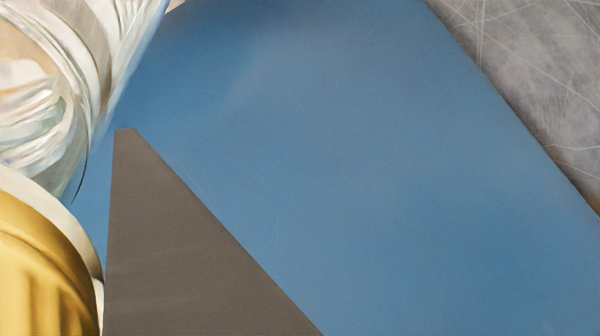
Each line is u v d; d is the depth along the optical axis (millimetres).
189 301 99
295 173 429
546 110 517
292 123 439
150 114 408
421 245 450
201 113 418
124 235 108
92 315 116
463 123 494
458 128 491
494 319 456
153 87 418
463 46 520
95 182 381
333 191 436
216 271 102
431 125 482
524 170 504
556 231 499
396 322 427
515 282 471
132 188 115
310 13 473
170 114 411
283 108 439
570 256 497
